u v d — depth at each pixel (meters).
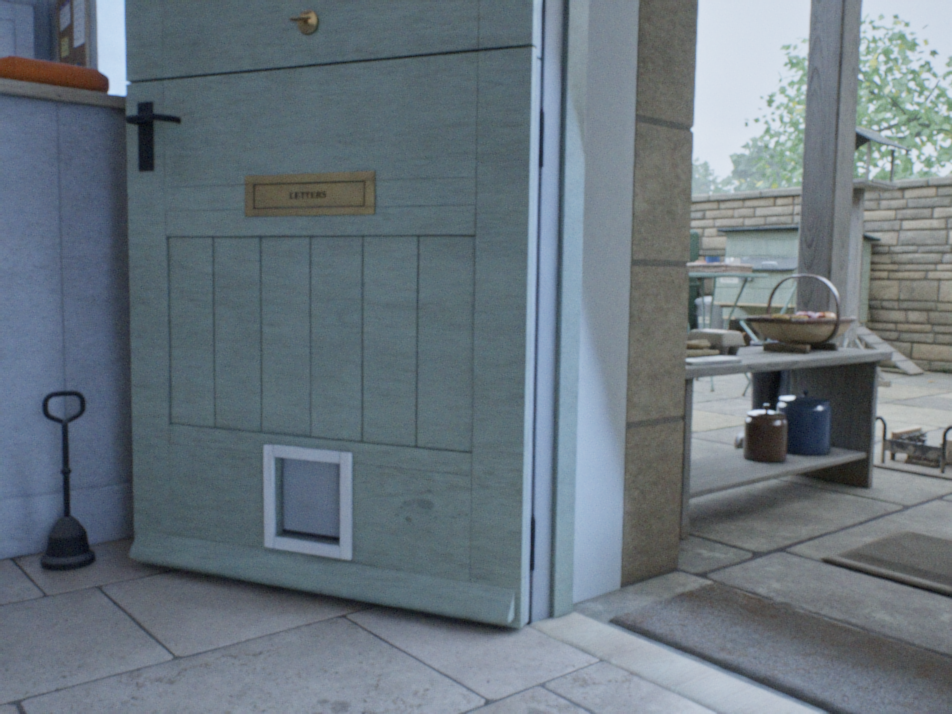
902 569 2.056
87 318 2.147
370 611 1.775
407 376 1.727
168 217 1.914
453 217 1.657
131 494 2.234
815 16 3.061
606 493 1.883
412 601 1.718
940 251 6.835
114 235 2.171
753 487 2.907
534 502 1.696
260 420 1.870
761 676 1.486
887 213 7.134
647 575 1.992
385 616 1.750
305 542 1.829
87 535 2.174
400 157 1.689
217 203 1.861
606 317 1.839
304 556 1.846
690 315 8.378
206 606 1.789
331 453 1.787
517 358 1.629
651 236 1.907
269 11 1.776
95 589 1.876
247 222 1.836
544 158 1.638
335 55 1.726
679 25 1.909
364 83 1.706
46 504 2.108
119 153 2.163
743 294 7.052
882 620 1.772
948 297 6.803
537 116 1.612
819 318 2.707
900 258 7.070
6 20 3.824
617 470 1.900
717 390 5.515
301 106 1.764
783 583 1.980
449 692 1.433
